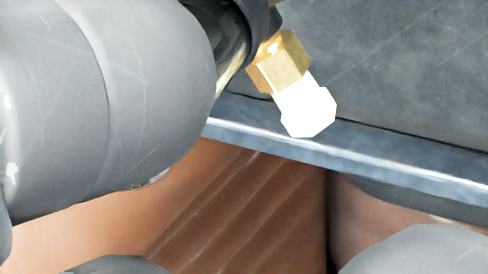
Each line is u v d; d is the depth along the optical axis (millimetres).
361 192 1079
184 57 104
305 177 1025
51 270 697
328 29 436
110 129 99
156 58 102
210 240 912
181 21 106
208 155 788
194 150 780
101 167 99
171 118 104
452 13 408
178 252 872
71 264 706
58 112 93
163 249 860
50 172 95
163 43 103
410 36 423
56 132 94
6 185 92
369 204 1084
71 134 95
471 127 441
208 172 792
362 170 455
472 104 433
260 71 353
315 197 1059
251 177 925
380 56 435
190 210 855
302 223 1065
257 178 932
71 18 98
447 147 452
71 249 709
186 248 878
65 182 97
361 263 118
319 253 1122
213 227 900
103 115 97
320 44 443
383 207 1078
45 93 93
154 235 762
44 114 92
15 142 91
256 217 961
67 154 95
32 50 93
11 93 91
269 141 465
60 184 97
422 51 425
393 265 115
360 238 1122
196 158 781
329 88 457
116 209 734
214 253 928
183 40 105
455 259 112
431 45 422
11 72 91
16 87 91
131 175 105
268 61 351
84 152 97
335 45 441
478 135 442
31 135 92
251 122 469
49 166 94
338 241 1155
